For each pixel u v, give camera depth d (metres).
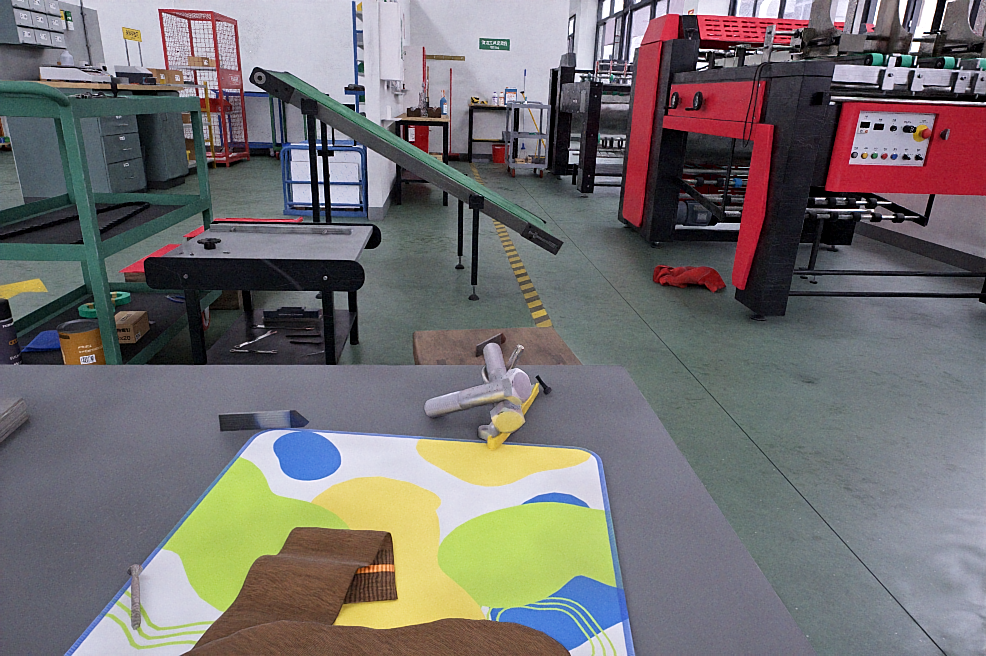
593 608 0.372
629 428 0.585
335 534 0.409
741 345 2.573
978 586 1.304
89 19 5.659
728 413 1.998
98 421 0.563
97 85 4.564
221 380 0.650
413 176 5.674
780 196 2.614
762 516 1.501
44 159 4.711
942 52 2.823
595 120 6.065
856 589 1.283
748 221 2.833
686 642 0.355
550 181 7.521
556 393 0.650
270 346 2.035
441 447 0.536
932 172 2.587
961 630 1.190
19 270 3.215
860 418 1.998
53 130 4.650
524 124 9.427
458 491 0.478
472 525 0.440
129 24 8.715
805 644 0.356
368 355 2.336
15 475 0.481
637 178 4.371
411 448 0.533
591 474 0.506
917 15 4.801
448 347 0.871
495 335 0.876
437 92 9.327
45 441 0.528
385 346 2.425
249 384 0.644
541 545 0.423
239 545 0.412
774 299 2.765
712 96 3.240
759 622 0.370
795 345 2.595
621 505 0.473
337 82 9.173
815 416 2.000
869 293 2.903
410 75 7.322
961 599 1.267
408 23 8.524
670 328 2.737
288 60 9.025
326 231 2.139
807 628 1.182
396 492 0.474
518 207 3.357
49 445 0.523
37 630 0.346
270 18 8.828
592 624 0.361
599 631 0.356
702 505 0.477
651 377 2.240
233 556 0.403
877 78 2.482
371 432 0.562
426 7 8.938
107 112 1.662
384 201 5.000
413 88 7.372
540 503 0.467
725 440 1.836
